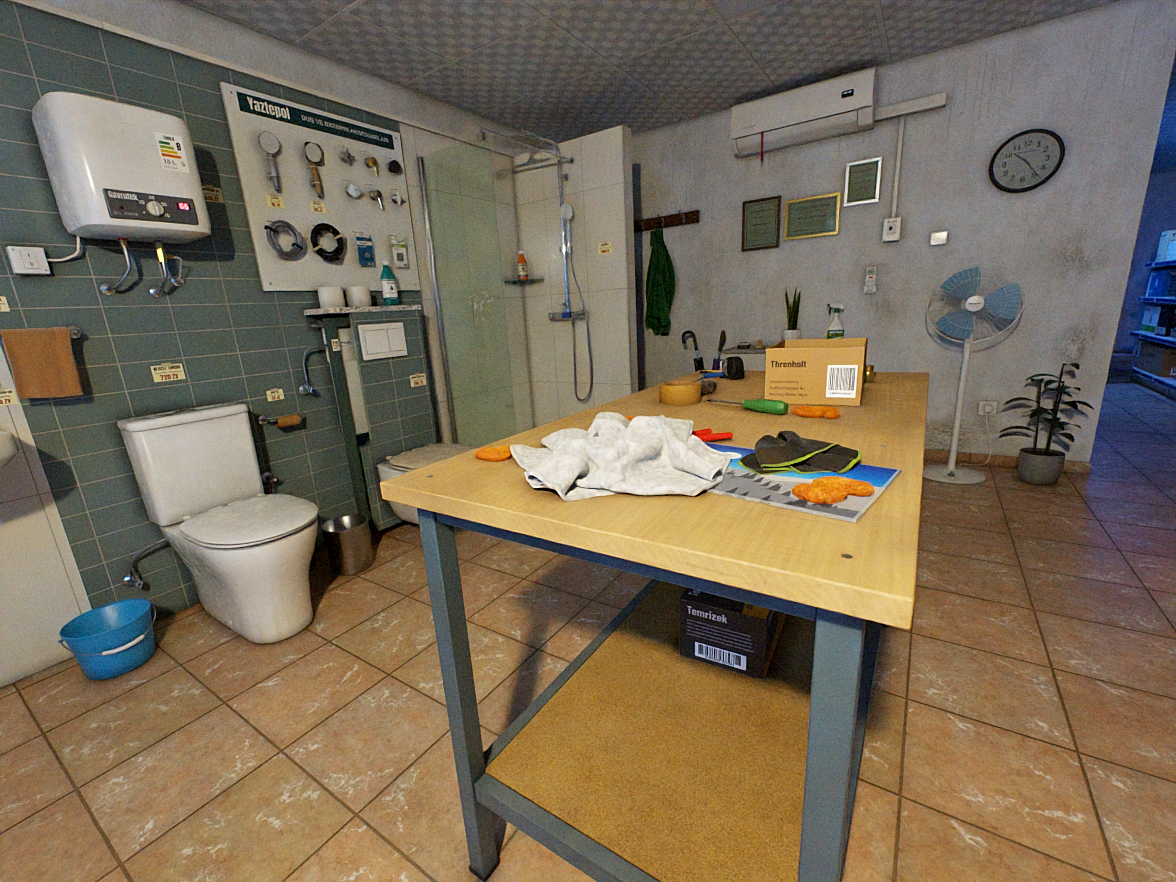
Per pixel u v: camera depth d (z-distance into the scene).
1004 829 1.036
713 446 0.866
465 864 1.035
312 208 2.314
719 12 2.300
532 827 0.869
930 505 2.606
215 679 1.638
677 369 4.125
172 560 2.018
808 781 0.542
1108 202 2.591
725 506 0.618
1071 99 2.575
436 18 2.213
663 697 1.121
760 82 3.076
